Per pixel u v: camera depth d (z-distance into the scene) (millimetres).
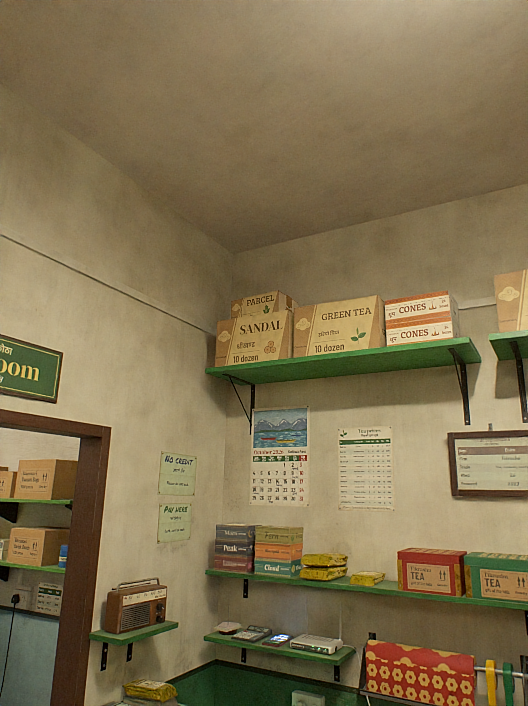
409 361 2006
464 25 1393
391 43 1453
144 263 2119
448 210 2214
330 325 2044
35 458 3125
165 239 2257
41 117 1742
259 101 1678
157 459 2059
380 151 1907
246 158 1963
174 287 2276
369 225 2385
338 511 2135
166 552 2046
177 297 2287
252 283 2637
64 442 3035
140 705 1710
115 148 1922
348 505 2116
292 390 2376
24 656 2788
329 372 2211
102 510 1779
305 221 2404
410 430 2071
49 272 1701
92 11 1376
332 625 2038
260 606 2202
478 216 2144
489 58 1495
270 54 1498
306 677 2039
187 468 2213
